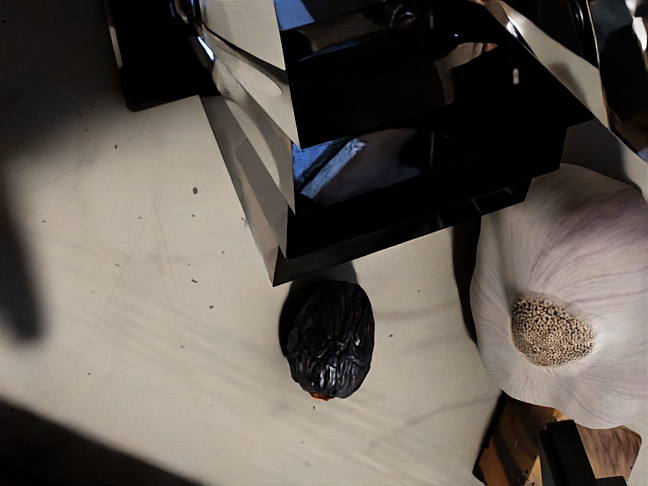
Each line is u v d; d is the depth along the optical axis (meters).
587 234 0.350
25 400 0.353
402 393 0.400
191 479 0.378
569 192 0.356
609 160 0.410
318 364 0.366
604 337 0.365
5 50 0.330
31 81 0.335
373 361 0.393
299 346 0.368
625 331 0.365
